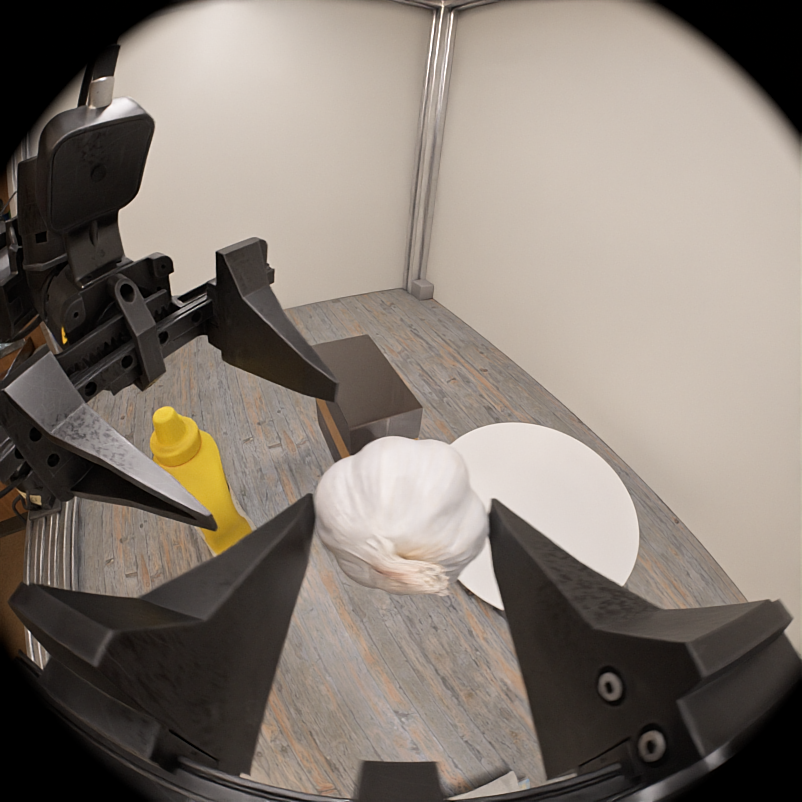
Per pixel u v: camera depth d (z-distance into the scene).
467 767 0.185
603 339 0.450
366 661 0.260
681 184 0.263
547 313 0.528
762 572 0.262
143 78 0.244
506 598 0.082
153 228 0.446
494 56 0.375
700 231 0.269
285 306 0.705
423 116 0.542
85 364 0.095
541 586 0.065
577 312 0.476
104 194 0.080
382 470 0.084
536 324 0.556
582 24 0.223
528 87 0.365
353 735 0.204
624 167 0.317
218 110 0.371
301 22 0.308
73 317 0.083
